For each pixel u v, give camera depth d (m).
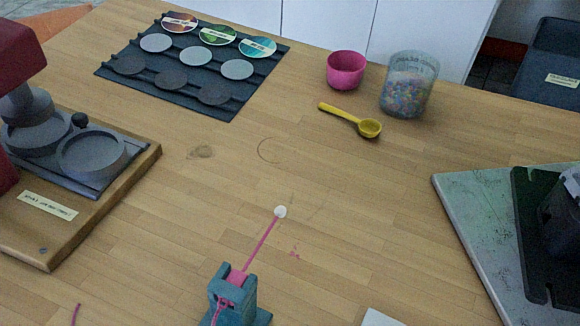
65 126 0.686
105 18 0.960
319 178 0.694
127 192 0.671
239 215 0.647
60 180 0.644
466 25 1.792
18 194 0.638
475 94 0.821
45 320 0.549
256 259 0.602
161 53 0.880
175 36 0.922
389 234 0.630
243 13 2.188
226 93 0.798
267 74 0.850
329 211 0.654
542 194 0.648
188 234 0.626
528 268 0.574
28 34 0.582
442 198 0.661
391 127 0.767
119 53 0.881
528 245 0.595
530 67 1.870
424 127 0.767
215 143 0.738
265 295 0.570
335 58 0.839
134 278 0.583
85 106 0.789
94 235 0.623
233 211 0.652
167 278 0.583
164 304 0.561
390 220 0.645
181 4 2.319
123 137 0.700
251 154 0.724
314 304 0.563
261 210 0.653
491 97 0.816
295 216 0.647
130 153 0.679
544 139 0.750
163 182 0.684
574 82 1.836
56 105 0.755
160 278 0.583
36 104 0.645
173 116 0.778
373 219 0.646
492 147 0.738
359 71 0.796
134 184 0.681
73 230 0.601
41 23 2.338
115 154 0.652
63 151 0.660
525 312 0.549
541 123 0.774
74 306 0.559
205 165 0.708
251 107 0.796
